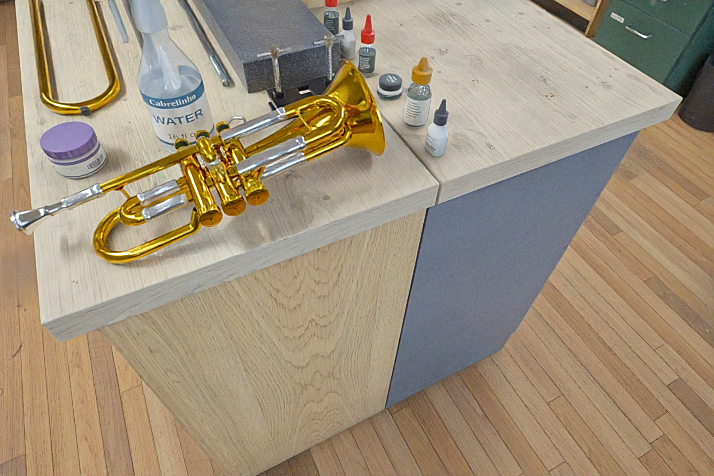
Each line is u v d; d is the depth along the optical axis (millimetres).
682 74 2085
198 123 560
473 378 1305
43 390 1241
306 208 533
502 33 821
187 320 553
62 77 686
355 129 526
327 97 503
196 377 659
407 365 1062
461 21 845
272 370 756
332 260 606
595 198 876
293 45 671
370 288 711
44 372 1273
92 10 790
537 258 957
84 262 474
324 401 977
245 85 671
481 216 711
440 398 1265
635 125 700
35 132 603
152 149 589
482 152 609
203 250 489
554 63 761
